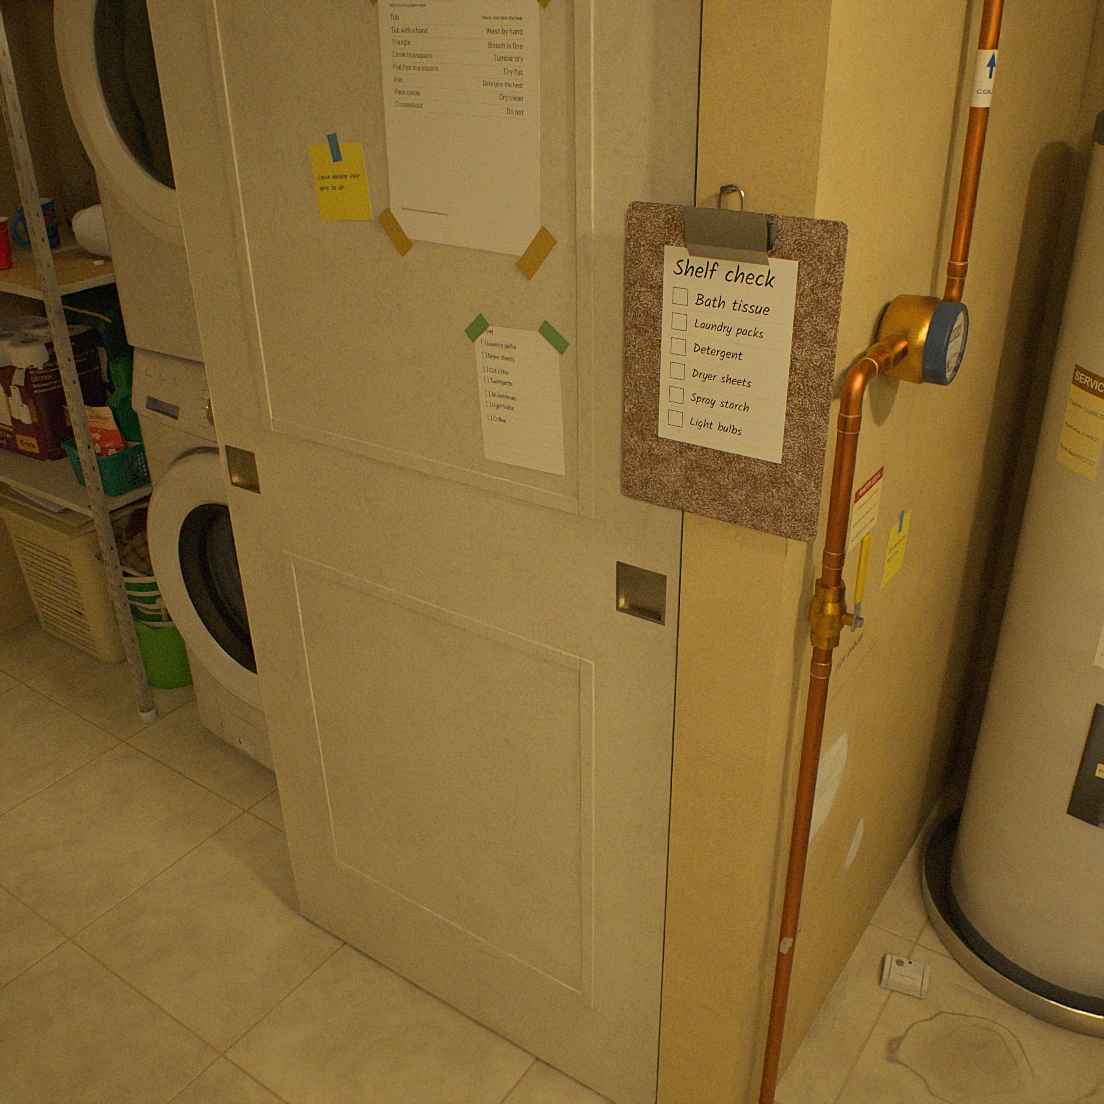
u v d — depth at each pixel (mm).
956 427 1613
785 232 968
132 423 2559
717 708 1245
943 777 2360
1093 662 1604
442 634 1507
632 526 1233
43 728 2682
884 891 2111
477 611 1445
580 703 1394
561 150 1093
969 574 2001
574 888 1560
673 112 1007
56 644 3040
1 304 2856
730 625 1186
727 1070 1496
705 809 1320
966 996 1902
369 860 1866
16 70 2724
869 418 1235
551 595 1352
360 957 2017
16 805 2421
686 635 1229
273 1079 1784
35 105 2790
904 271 1209
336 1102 1744
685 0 958
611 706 1368
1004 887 1877
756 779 1252
